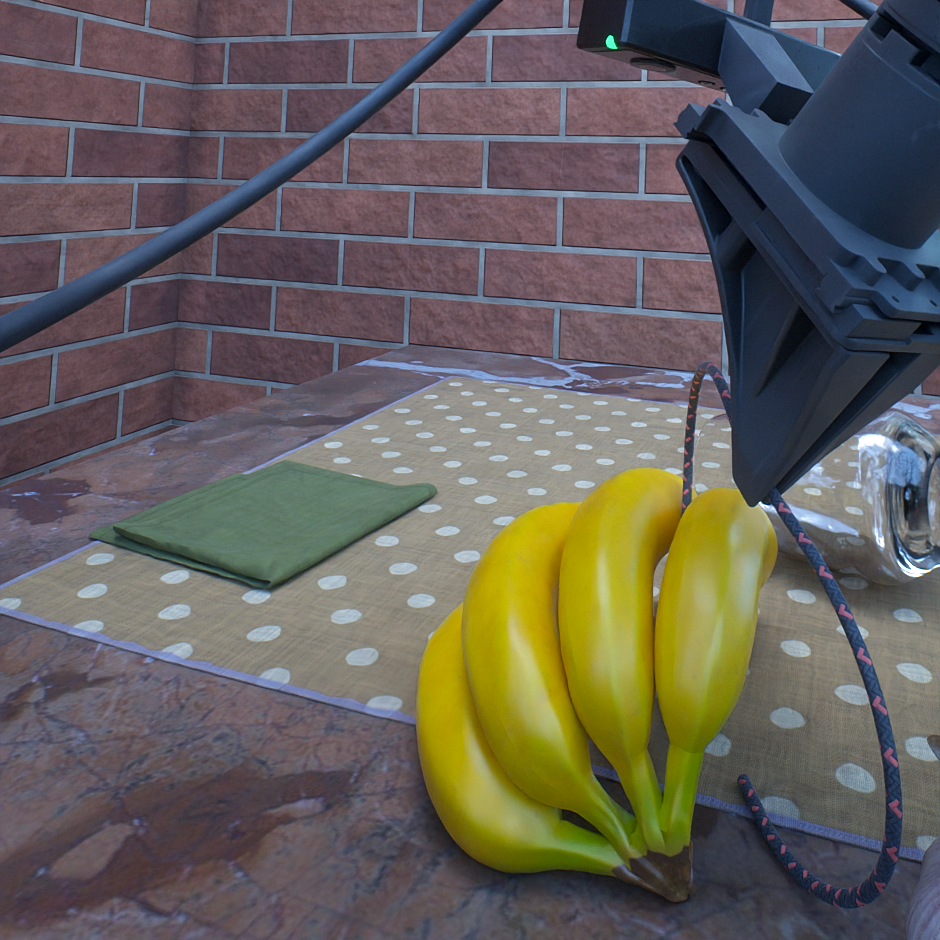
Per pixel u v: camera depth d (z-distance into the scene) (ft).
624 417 2.413
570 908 0.794
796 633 1.283
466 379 2.805
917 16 0.781
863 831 0.895
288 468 1.906
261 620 1.278
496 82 3.825
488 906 0.794
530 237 3.715
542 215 3.706
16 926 0.759
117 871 0.821
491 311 3.742
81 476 1.850
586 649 0.855
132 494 1.757
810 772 0.982
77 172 3.682
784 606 1.364
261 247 4.134
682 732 0.818
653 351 3.510
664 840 0.797
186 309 4.239
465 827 0.829
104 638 1.217
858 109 0.813
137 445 2.063
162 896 0.794
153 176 4.092
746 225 0.900
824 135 0.839
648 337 3.521
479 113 3.838
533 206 3.722
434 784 0.873
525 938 0.762
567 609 0.900
